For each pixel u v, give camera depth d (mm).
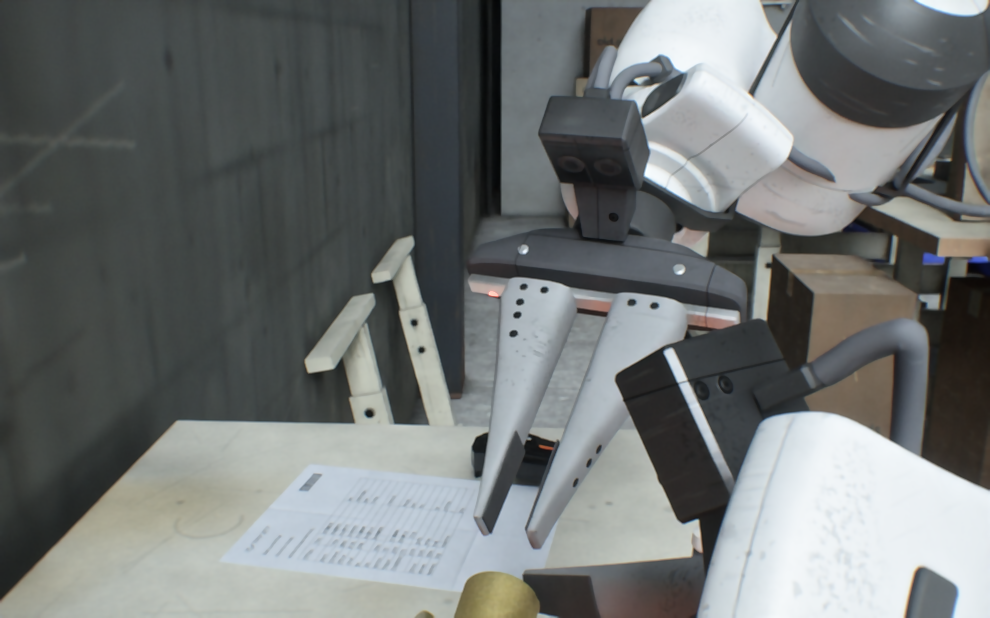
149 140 921
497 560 669
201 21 1059
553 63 6244
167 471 811
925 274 3528
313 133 1599
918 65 432
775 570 154
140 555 675
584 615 365
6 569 680
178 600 620
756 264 2843
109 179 836
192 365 1046
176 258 995
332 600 621
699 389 220
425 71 2829
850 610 154
